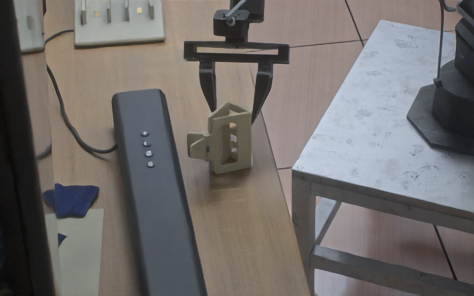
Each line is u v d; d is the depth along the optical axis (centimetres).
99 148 205.8
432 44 249.5
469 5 216.7
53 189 127.8
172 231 181.6
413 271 228.4
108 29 229.2
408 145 226.4
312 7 331.5
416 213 217.7
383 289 254.6
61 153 205.1
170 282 173.9
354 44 318.4
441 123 229.1
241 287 181.5
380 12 328.9
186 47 196.5
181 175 191.7
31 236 102.7
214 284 182.1
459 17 326.3
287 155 286.6
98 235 189.8
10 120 96.1
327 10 330.3
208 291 181.1
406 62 245.2
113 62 223.6
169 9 235.8
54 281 107.6
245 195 196.3
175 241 180.0
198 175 200.1
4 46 92.4
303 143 289.6
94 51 226.3
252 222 191.7
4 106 95.7
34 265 104.5
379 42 250.5
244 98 214.8
